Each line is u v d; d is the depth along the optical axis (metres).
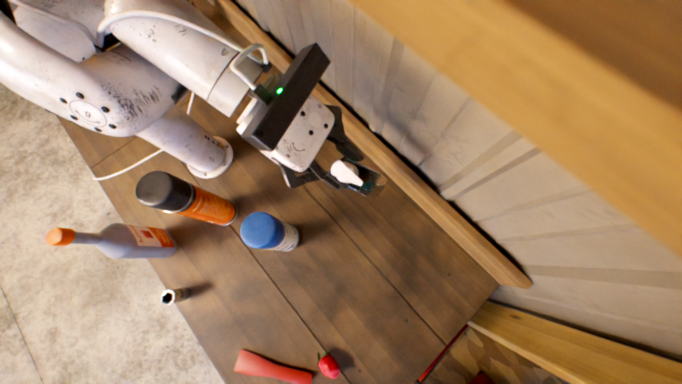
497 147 0.330
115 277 1.473
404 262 0.578
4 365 1.357
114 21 0.212
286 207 0.624
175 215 0.627
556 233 0.363
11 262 1.518
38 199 1.632
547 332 0.512
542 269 0.446
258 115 0.238
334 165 0.327
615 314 0.386
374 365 0.520
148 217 0.628
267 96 0.234
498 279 0.545
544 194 0.331
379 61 0.393
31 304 1.444
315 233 0.603
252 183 0.646
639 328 0.366
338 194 0.630
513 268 0.483
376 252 0.586
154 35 0.223
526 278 0.477
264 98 0.233
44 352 1.369
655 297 0.291
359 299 0.557
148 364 1.337
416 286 0.562
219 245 0.602
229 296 0.567
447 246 0.585
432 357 0.521
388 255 0.583
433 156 0.479
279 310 0.556
